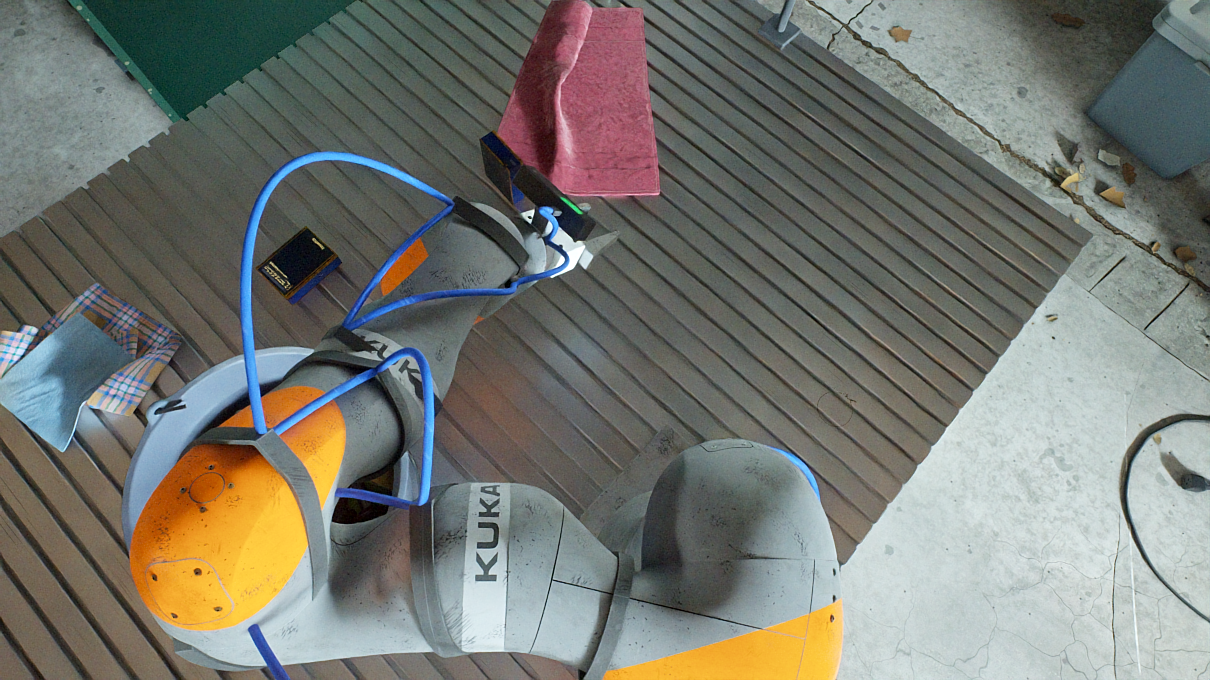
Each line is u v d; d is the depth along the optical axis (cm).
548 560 54.1
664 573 57.1
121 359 105.0
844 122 128.8
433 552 53.4
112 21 151.1
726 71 131.3
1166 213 222.0
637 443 104.3
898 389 110.2
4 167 213.2
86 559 95.8
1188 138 213.2
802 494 58.6
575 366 108.5
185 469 50.5
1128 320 207.4
